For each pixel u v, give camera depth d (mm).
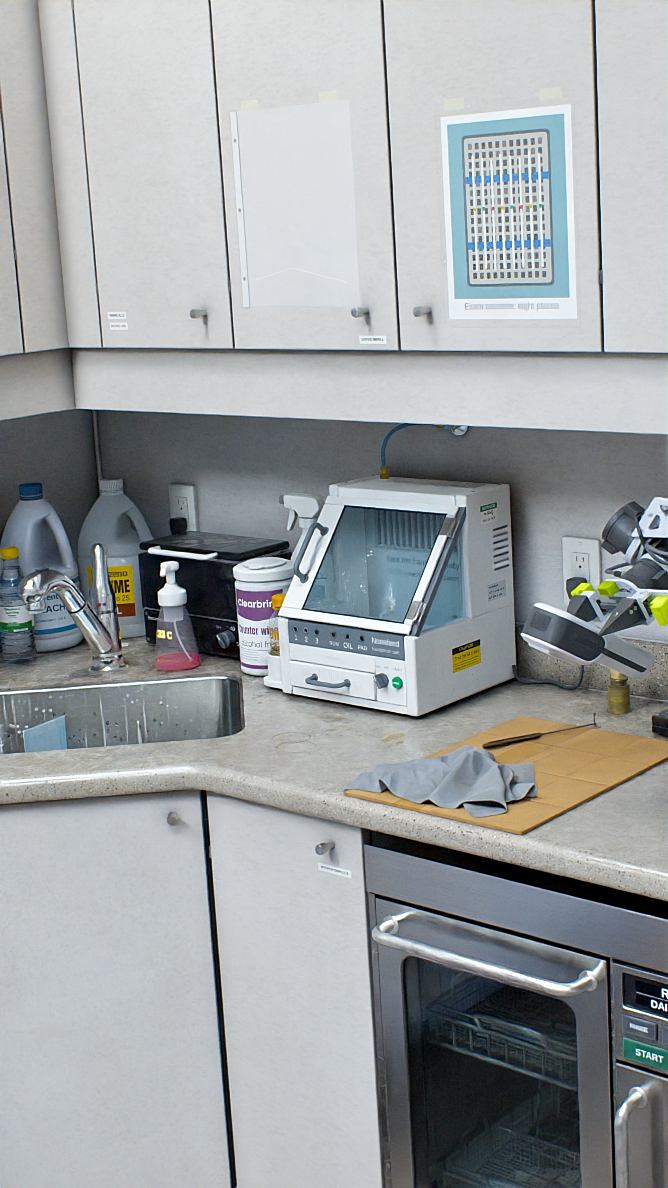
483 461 2936
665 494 2717
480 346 2477
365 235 2574
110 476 3565
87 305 3004
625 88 2247
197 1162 2740
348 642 2808
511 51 2348
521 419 2480
